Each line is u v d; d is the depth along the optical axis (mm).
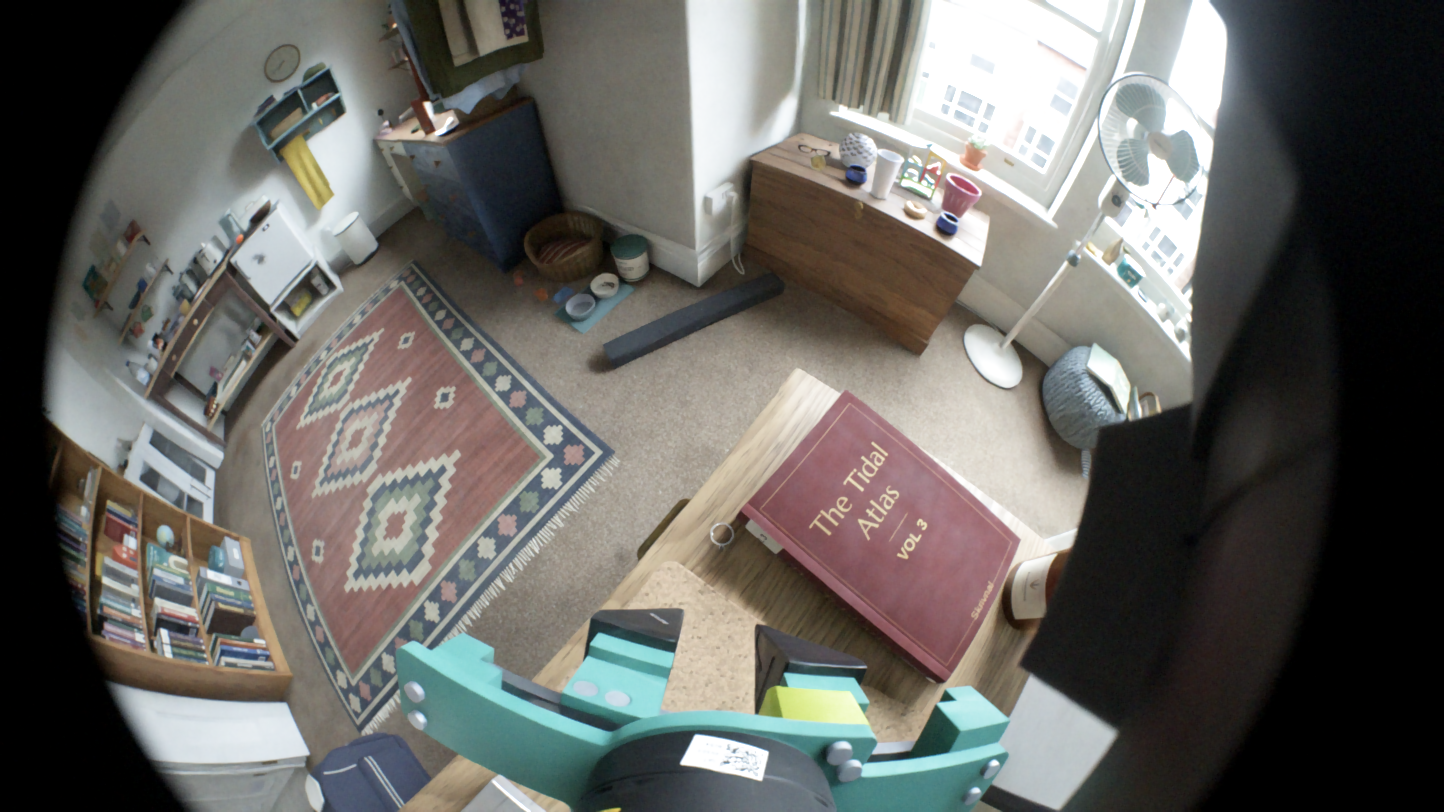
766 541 271
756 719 56
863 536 259
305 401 1328
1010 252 1129
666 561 284
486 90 812
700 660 244
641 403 1254
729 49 788
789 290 1495
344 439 1208
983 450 1113
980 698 64
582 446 1177
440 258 1779
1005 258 1166
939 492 271
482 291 1587
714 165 1126
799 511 272
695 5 593
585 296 1469
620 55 811
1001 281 1253
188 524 497
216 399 1107
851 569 248
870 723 205
